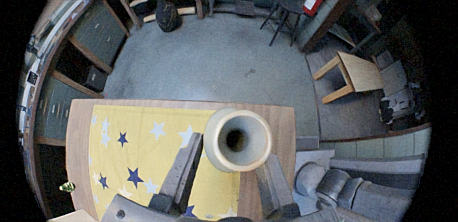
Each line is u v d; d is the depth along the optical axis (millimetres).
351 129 942
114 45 974
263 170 77
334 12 511
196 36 1158
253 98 994
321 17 680
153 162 158
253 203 148
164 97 982
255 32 1194
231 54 1099
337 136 923
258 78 1041
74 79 717
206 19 1241
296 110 979
